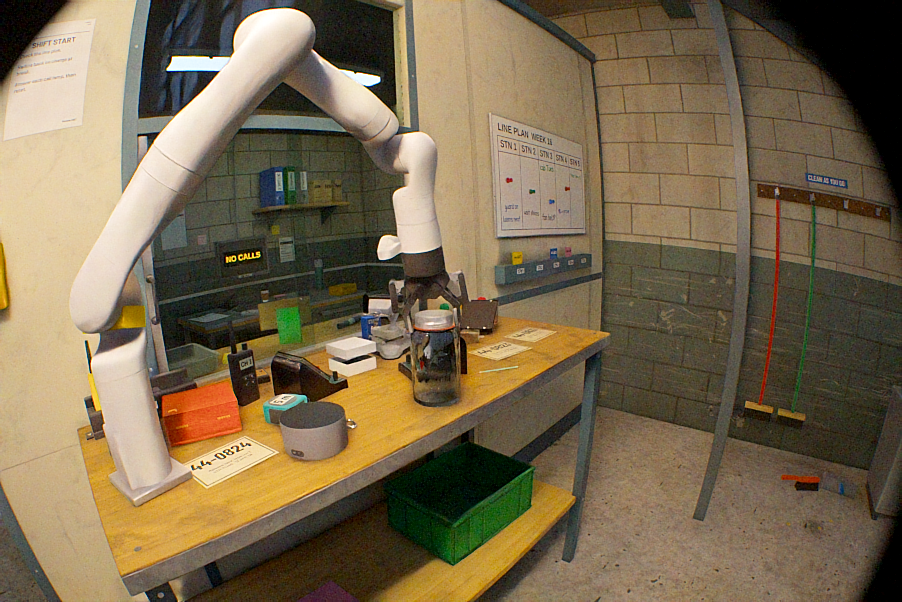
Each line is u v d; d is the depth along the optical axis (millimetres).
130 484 560
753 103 1723
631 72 2198
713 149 2020
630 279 2663
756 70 1616
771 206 1867
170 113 2660
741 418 2299
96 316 482
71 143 669
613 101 2361
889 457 1220
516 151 1824
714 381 2398
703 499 1675
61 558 768
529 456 2385
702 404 2486
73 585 789
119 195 796
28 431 706
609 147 2494
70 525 794
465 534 1245
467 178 1643
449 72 1466
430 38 1362
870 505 1333
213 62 1773
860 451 1668
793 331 1947
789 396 2032
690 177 2186
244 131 1016
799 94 1474
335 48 2142
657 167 2316
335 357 1142
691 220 2266
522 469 1469
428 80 1401
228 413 782
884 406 1513
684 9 1672
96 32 605
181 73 2010
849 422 1723
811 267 1731
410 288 820
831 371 1790
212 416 766
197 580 1085
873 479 1383
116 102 719
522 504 1446
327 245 4024
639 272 2606
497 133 1707
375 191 4061
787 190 1748
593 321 2756
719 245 2180
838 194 1513
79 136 678
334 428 696
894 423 1241
